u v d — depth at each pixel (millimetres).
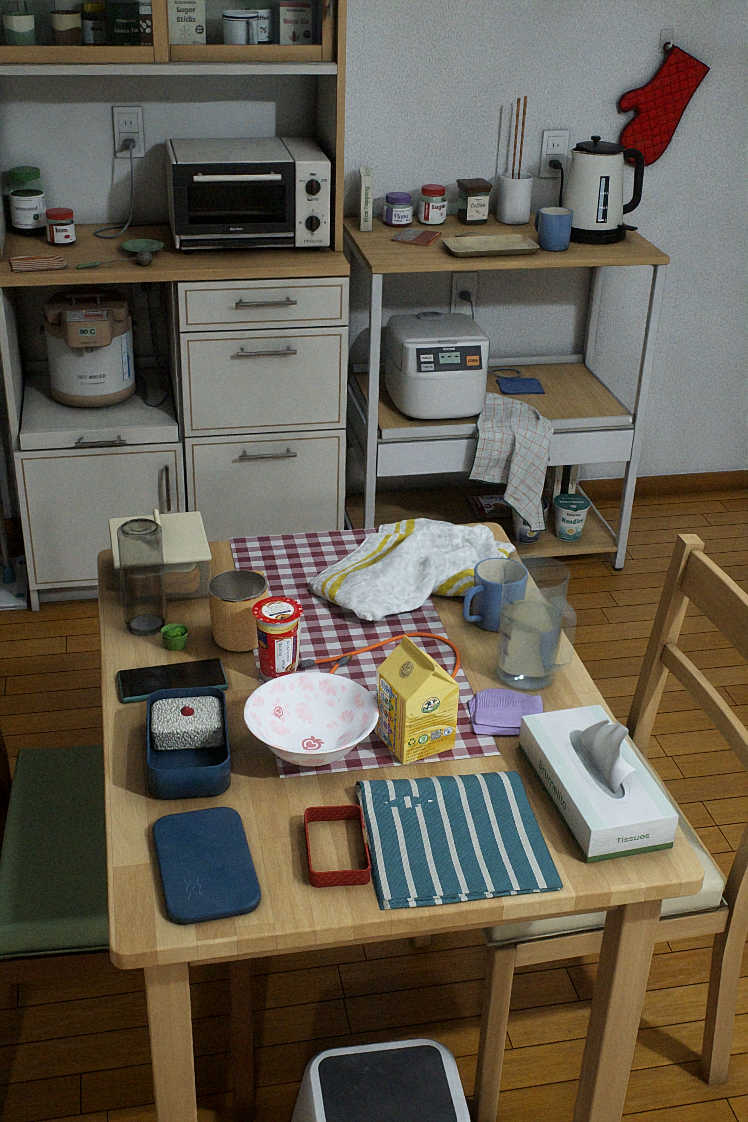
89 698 2959
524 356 3639
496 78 3241
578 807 1547
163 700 1729
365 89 3190
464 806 1613
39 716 2894
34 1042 2131
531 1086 2087
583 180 3134
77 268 2878
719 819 2664
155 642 1919
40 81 3016
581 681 1866
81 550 3190
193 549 2007
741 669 3144
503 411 3311
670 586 2074
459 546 2118
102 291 3158
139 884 1486
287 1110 2034
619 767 1573
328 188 2964
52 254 2969
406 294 3477
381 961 2305
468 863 1526
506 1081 2093
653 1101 2069
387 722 1699
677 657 2082
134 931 1423
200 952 1418
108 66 2756
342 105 2893
